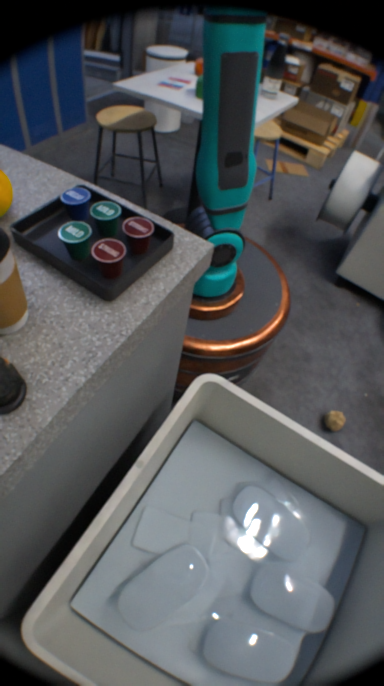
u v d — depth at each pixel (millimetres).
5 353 292
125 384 397
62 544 568
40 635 376
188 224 804
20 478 271
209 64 452
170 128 2382
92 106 2558
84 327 319
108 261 321
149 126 1482
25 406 270
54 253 359
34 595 587
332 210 1498
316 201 2177
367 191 1366
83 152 2117
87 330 317
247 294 1009
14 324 293
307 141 2394
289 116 2298
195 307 892
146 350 397
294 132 2388
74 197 369
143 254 377
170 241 372
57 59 1682
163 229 379
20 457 252
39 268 350
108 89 2819
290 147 2594
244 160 603
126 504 542
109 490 701
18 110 1715
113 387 364
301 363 1441
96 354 305
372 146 2975
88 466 447
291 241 1888
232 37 404
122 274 356
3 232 237
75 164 2025
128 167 2074
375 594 529
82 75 1930
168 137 2378
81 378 290
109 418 414
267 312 982
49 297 331
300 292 1674
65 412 286
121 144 2233
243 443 724
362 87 3383
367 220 1472
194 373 999
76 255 352
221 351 899
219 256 791
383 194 1377
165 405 749
